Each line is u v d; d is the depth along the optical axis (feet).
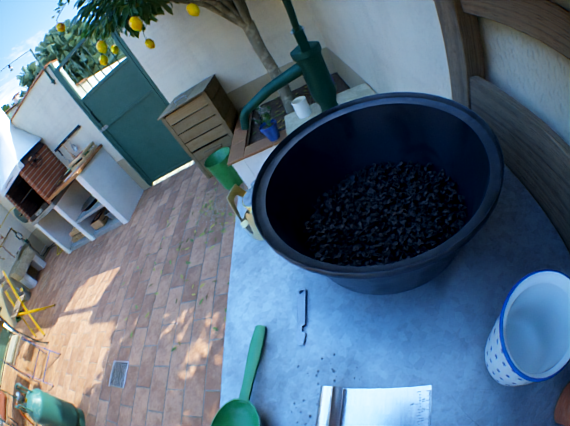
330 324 0.978
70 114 8.315
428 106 1.015
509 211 0.863
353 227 1.155
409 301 0.884
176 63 7.503
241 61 7.593
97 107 8.338
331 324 0.976
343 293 1.042
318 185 1.415
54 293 9.376
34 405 3.099
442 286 0.851
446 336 0.730
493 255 0.805
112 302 6.711
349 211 1.215
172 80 7.898
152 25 6.539
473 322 0.705
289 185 1.288
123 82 7.809
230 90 8.270
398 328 0.839
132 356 4.980
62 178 9.538
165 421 3.596
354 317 0.951
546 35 0.380
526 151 0.809
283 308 1.126
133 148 9.714
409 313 0.855
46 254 13.992
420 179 1.125
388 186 1.204
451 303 0.793
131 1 3.046
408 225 1.063
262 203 1.089
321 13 5.201
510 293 0.457
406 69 2.323
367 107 1.229
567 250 0.595
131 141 9.486
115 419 3.925
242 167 6.354
